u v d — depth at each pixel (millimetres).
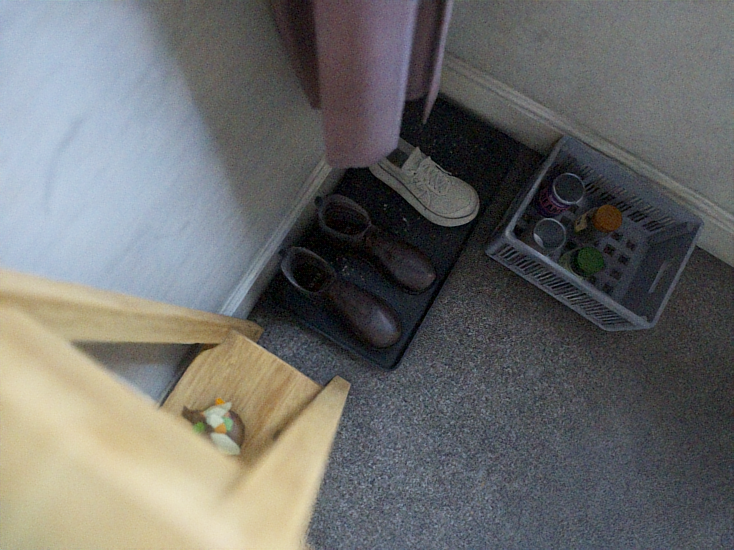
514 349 916
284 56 501
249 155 563
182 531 114
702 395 905
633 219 937
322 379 897
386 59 382
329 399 552
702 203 849
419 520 847
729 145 704
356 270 938
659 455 879
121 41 293
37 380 133
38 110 266
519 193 959
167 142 400
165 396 747
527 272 909
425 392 896
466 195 906
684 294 947
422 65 445
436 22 393
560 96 828
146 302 446
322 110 459
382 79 404
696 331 932
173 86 366
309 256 823
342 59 366
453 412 889
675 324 934
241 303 828
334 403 546
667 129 750
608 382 907
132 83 323
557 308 935
